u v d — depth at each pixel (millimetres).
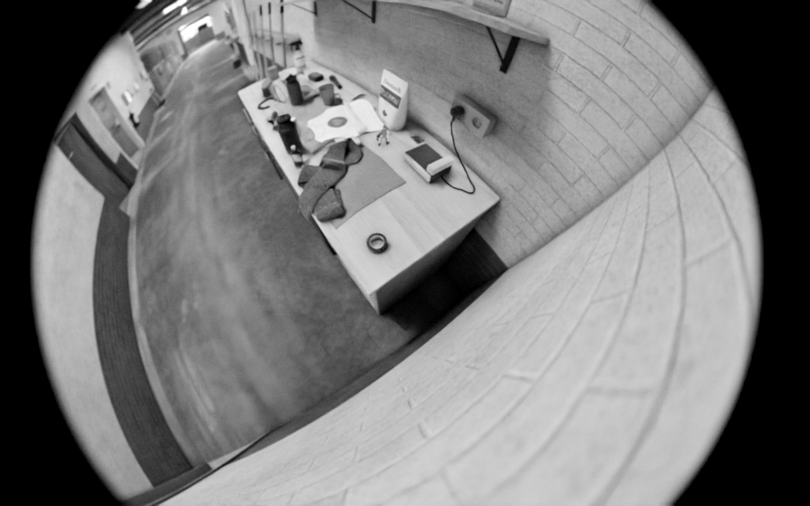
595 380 97
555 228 632
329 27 752
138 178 1805
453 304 1537
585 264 269
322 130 820
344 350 1385
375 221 693
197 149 1960
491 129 606
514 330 306
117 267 1152
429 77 643
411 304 1519
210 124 2148
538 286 392
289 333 1388
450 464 128
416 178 763
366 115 874
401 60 665
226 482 297
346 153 776
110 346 703
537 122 463
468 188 767
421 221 705
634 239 171
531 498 54
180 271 1439
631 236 183
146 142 2144
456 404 228
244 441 1059
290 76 730
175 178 1791
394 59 685
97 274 774
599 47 166
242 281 1475
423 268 1032
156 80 2231
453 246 1099
